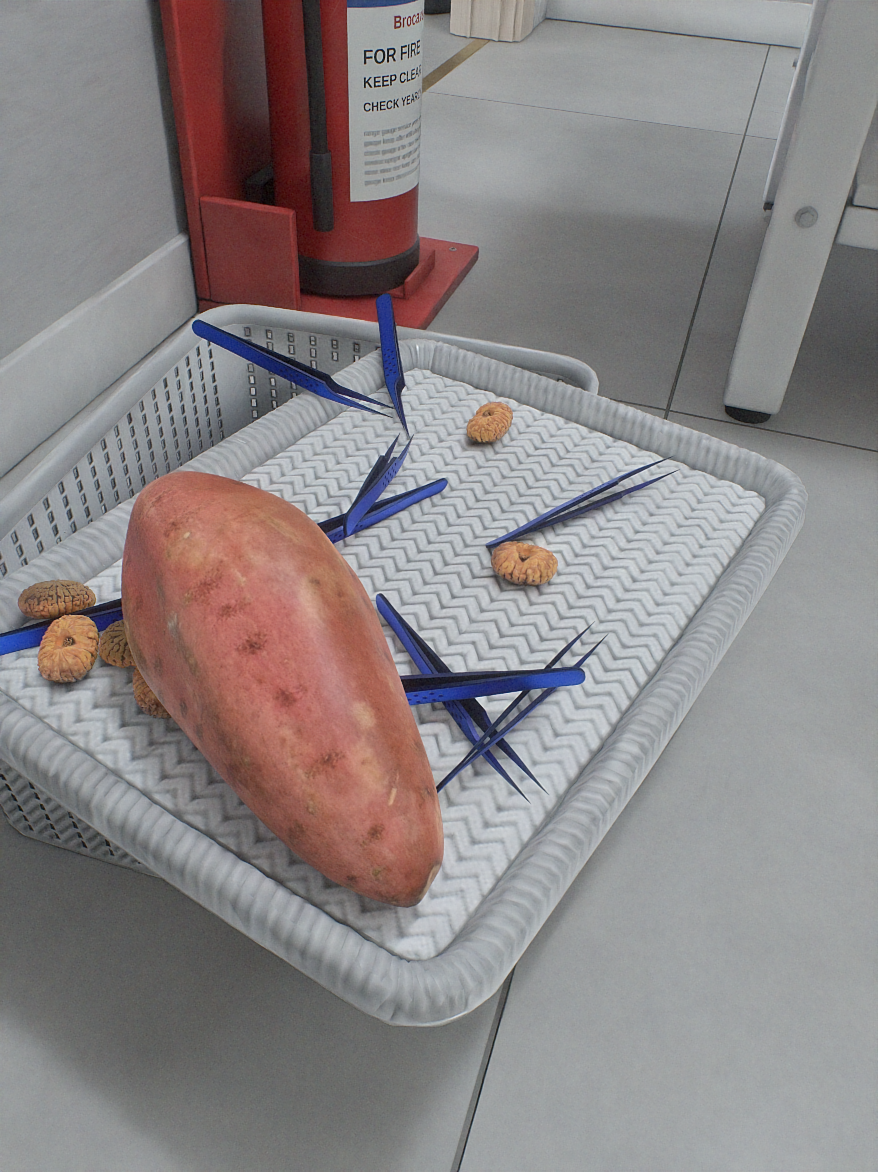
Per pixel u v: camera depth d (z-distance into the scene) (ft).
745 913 1.643
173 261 3.001
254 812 1.083
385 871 1.010
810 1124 1.394
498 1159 1.341
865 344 3.271
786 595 2.272
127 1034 1.447
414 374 2.005
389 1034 1.464
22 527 1.677
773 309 2.604
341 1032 1.463
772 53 6.428
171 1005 1.482
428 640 1.421
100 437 1.864
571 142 4.794
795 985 1.551
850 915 1.649
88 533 1.499
